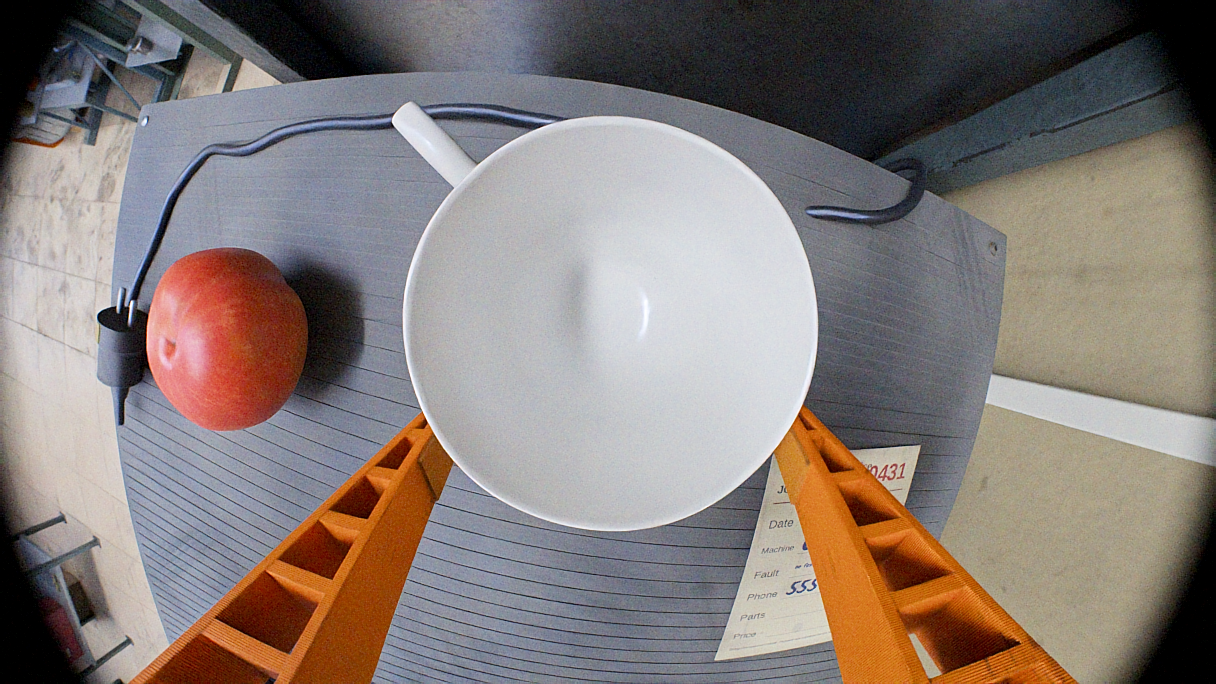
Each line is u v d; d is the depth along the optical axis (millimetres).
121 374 142
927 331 177
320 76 228
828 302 174
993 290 178
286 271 165
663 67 272
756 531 181
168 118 151
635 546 181
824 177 169
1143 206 91
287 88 156
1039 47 107
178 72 897
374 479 69
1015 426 163
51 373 981
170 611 182
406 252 167
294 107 157
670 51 247
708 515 181
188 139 153
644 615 185
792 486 78
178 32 646
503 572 181
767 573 184
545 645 186
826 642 194
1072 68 94
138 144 150
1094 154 113
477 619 183
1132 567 77
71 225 926
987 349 180
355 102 159
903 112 223
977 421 184
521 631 185
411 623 183
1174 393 76
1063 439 127
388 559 59
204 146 155
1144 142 87
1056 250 143
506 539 180
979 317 179
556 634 185
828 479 66
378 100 160
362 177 163
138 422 167
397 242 167
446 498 177
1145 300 91
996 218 193
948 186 218
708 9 189
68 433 1013
